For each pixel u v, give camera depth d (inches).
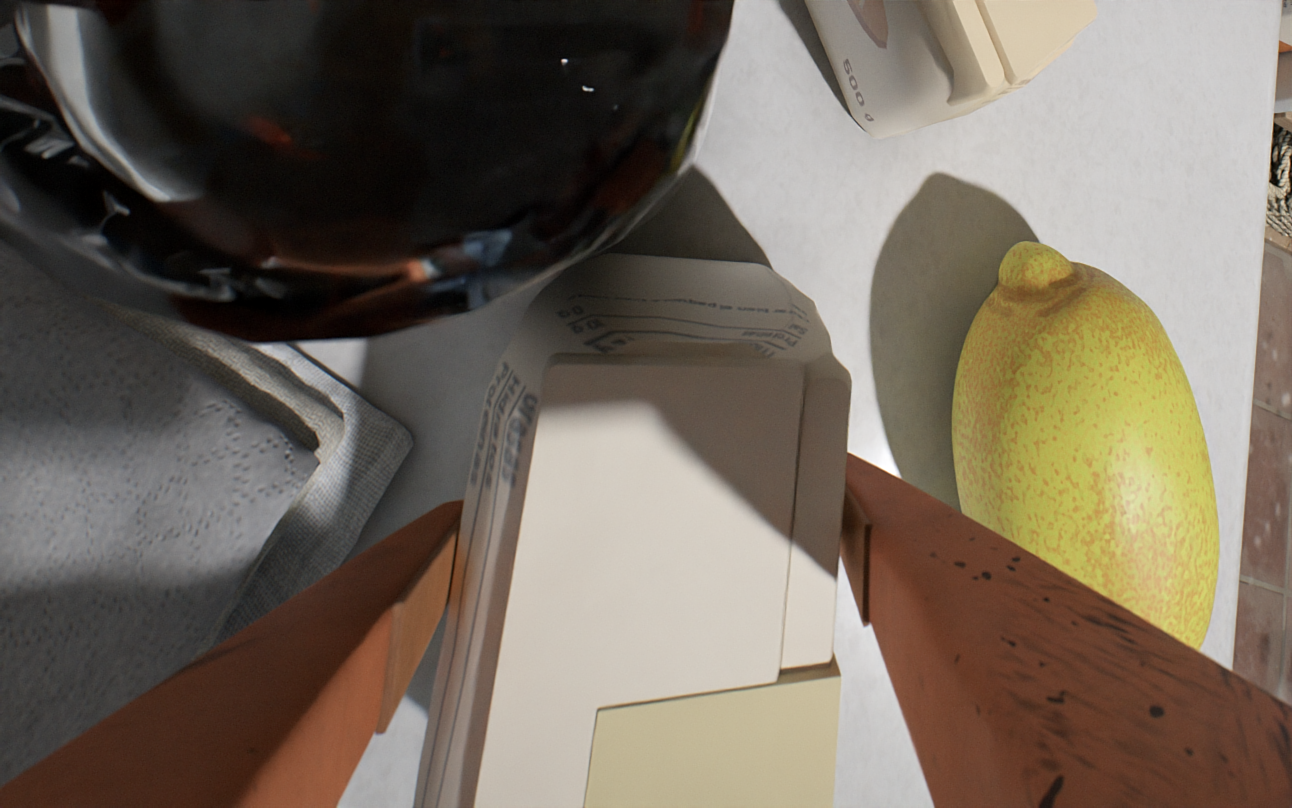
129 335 5.26
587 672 3.39
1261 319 52.28
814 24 8.50
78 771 2.13
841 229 8.31
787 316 4.78
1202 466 6.58
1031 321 6.89
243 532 5.15
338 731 2.65
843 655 7.44
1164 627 5.99
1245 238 10.67
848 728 7.32
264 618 2.97
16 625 4.93
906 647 3.24
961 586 3.19
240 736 2.28
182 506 5.09
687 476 3.72
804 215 8.17
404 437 6.28
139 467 5.09
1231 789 2.03
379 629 3.00
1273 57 11.71
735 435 3.84
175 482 5.10
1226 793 2.02
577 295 4.43
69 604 4.99
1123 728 2.28
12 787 2.08
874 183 8.57
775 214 8.05
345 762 2.74
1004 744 2.32
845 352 8.05
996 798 2.32
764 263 7.90
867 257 8.36
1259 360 51.47
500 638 3.31
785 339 4.37
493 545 3.55
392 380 6.44
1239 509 9.75
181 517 5.08
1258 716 2.33
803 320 4.86
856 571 4.01
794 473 3.93
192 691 2.50
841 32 7.68
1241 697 2.43
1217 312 10.20
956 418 7.19
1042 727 2.30
